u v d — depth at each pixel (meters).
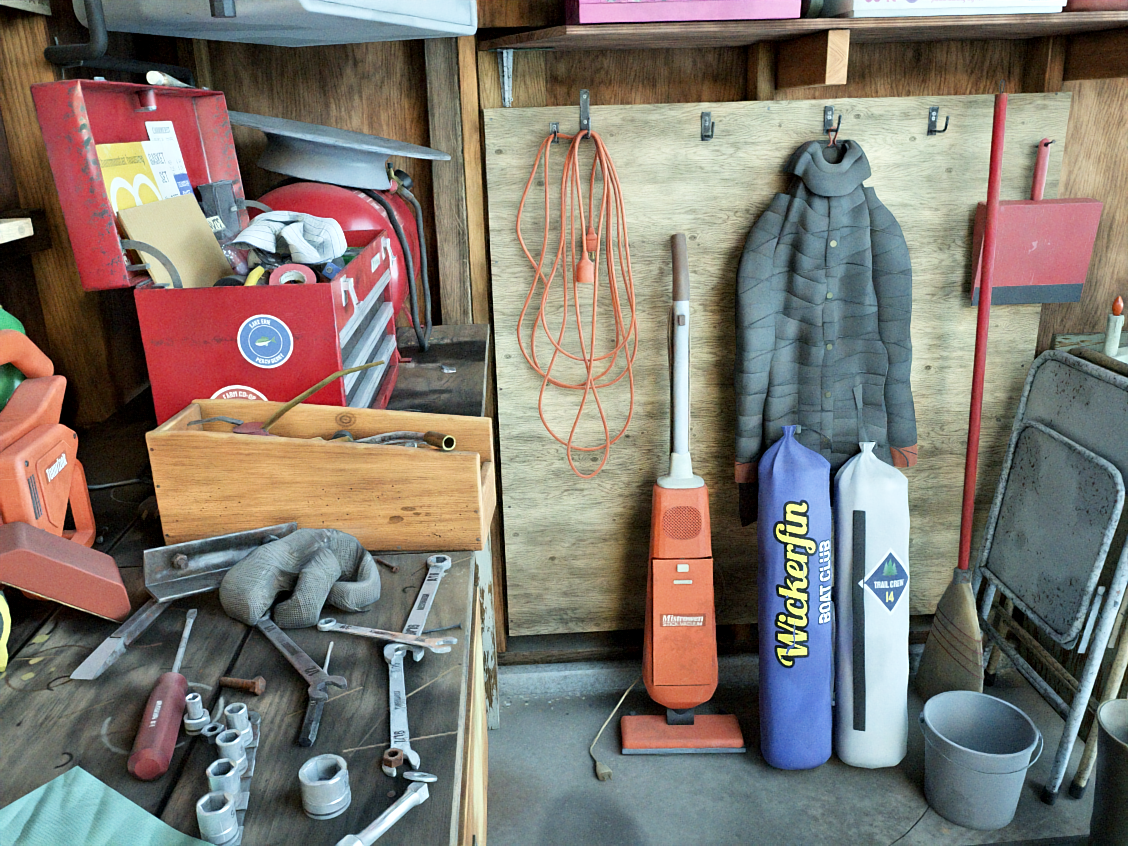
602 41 1.703
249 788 0.614
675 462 1.969
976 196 1.963
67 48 1.236
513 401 2.053
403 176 1.826
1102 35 1.787
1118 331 1.999
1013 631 2.163
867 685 1.901
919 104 1.897
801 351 1.923
